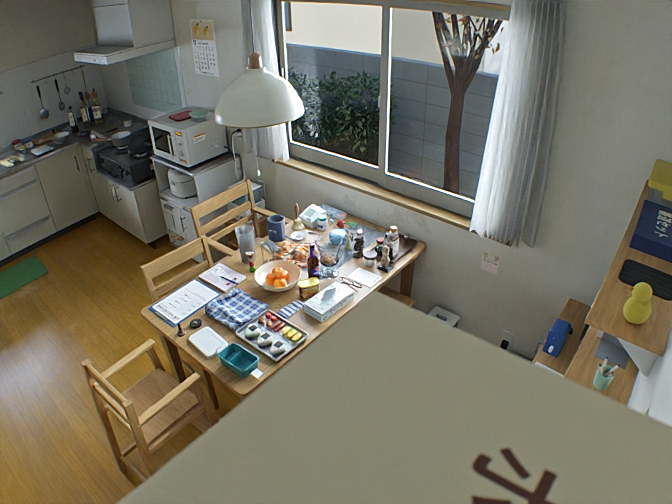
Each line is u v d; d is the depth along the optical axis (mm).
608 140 1793
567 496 193
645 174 1746
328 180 2997
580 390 244
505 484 202
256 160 3406
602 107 1748
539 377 255
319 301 2222
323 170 3079
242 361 1978
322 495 202
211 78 3313
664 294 1125
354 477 209
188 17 3164
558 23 1667
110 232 4257
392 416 238
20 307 3349
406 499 199
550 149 1921
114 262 3844
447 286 2767
